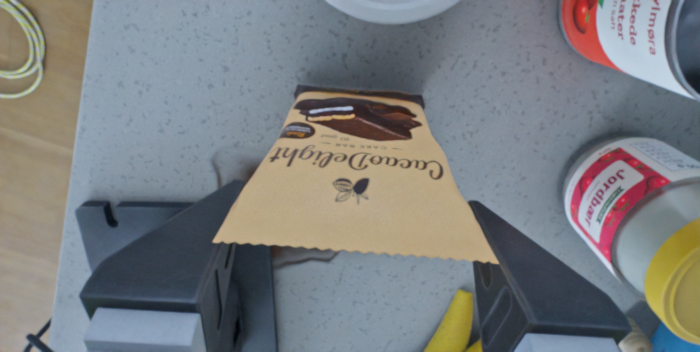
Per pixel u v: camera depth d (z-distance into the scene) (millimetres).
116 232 315
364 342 370
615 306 120
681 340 337
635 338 339
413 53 275
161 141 298
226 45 273
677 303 208
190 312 106
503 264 131
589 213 264
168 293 104
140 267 110
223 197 145
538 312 114
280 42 272
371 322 361
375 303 353
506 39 272
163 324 103
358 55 275
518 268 130
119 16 266
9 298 1467
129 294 103
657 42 178
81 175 308
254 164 304
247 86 283
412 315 358
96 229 314
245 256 323
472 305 348
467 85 283
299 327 363
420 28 269
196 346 105
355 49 274
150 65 277
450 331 352
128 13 265
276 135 296
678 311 210
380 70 279
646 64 194
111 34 270
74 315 358
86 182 310
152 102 287
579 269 340
